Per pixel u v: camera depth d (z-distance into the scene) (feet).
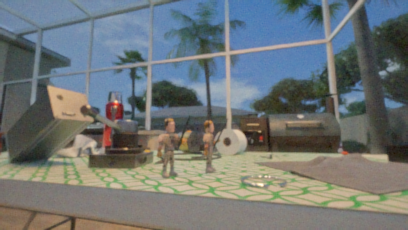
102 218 0.748
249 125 6.245
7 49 13.811
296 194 0.658
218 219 0.619
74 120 1.389
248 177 0.902
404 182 0.809
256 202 0.598
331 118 5.578
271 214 0.577
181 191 0.697
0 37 13.351
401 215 0.496
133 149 1.322
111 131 2.790
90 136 7.465
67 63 17.787
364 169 1.087
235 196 0.636
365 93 13.322
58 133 1.443
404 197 0.624
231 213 0.610
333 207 0.535
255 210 0.591
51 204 0.824
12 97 14.021
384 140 12.251
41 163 1.499
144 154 1.379
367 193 0.670
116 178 0.927
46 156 1.677
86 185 0.787
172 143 0.974
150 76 10.045
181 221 0.653
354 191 0.696
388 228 0.495
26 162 1.563
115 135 1.343
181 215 0.655
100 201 0.755
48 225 5.313
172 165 0.981
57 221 5.571
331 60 7.645
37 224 5.375
